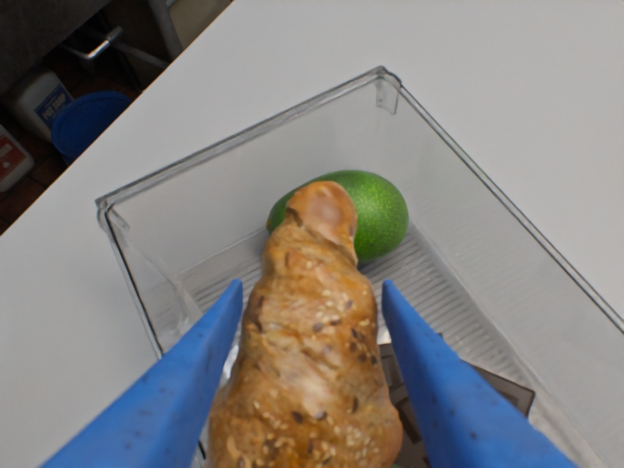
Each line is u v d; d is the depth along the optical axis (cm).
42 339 33.5
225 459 13.7
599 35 44.3
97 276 35.6
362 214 29.1
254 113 42.3
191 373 9.8
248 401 13.7
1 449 30.2
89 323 33.8
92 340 33.2
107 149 41.4
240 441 13.6
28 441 30.3
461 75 42.9
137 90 157.8
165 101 43.7
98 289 35.1
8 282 35.8
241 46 46.6
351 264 16.3
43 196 39.4
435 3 47.8
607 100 40.5
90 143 139.7
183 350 10.6
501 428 7.7
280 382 13.6
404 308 13.3
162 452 7.7
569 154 38.2
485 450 7.2
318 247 15.4
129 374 31.9
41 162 147.8
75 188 39.6
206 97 43.6
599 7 46.1
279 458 13.2
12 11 77.3
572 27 45.0
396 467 22.2
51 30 84.5
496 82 42.3
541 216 35.7
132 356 32.5
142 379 9.3
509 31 45.3
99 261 36.2
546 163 37.9
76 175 40.2
